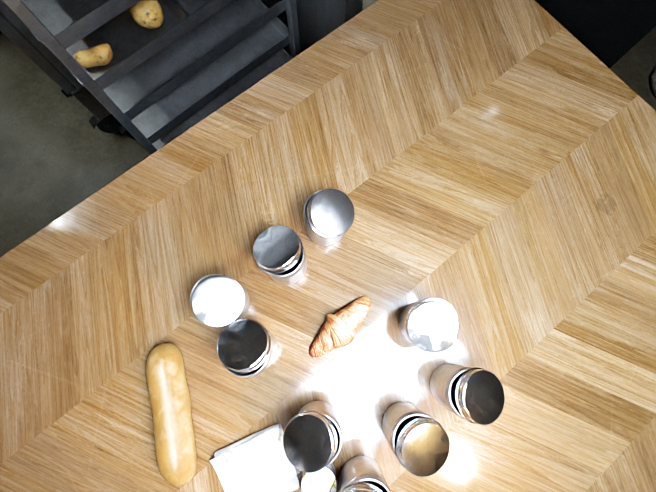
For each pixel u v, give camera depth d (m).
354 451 0.623
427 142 0.751
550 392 0.651
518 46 0.807
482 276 0.693
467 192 0.729
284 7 1.068
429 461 0.524
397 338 0.665
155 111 1.134
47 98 1.686
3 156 1.619
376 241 0.703
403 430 0.528
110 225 0.698
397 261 0.696
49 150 1.631
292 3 1.045
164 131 1.110
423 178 0.734
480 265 0.698
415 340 0.566
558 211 0.725
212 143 0.740
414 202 0.722
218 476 0.603
